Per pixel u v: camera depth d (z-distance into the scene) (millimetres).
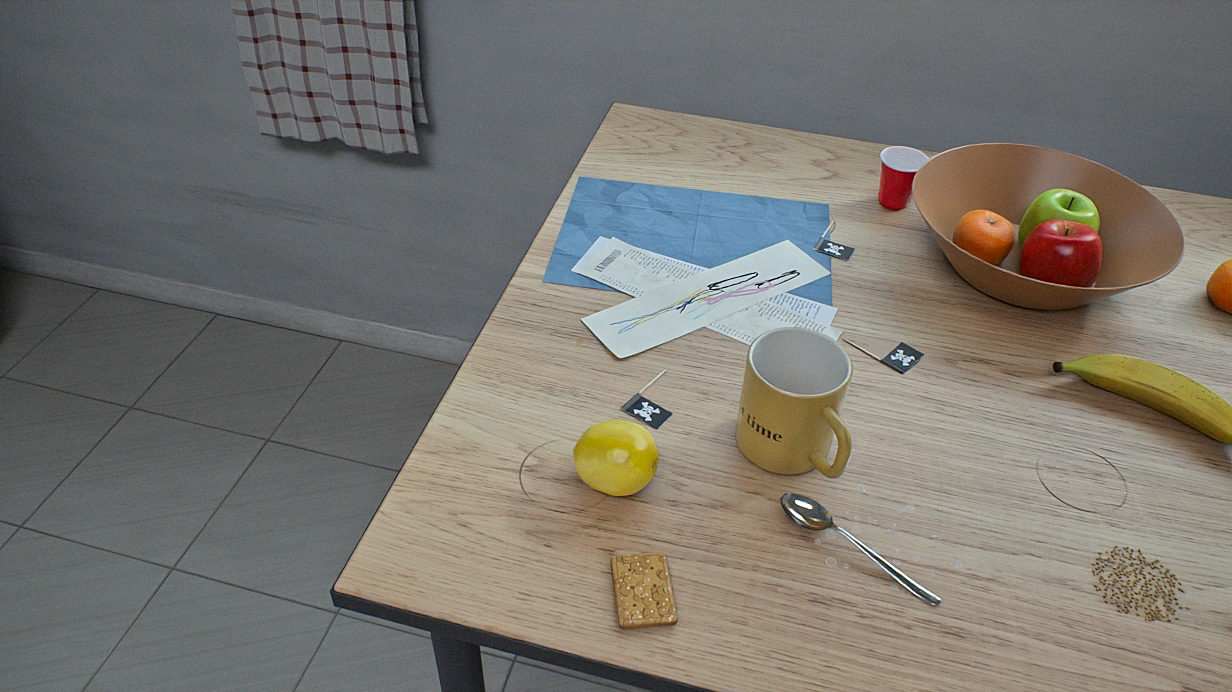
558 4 1369
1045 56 1237
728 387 838
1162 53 1196
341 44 1425
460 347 1887
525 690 1392
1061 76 1248
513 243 1689
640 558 686
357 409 1820
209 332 1977
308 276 1886
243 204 1803
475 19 1420
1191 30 1169
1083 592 685
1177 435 810
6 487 1647
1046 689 626
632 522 721
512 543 702
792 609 667
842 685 623
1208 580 696
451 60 1477
